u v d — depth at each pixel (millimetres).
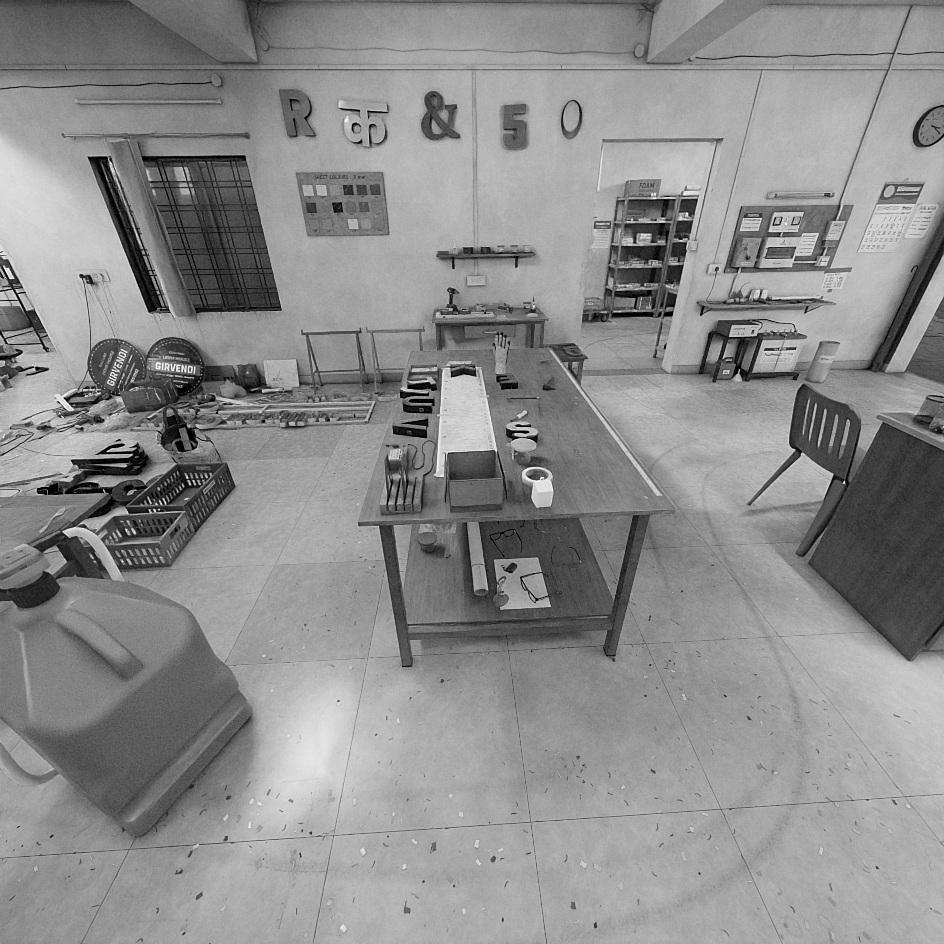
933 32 3533
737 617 1946
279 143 3688
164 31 3301
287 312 4399
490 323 3993
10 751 1487
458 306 4455
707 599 2040
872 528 1880
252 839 1268
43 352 6111
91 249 4023
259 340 4529
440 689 1665
